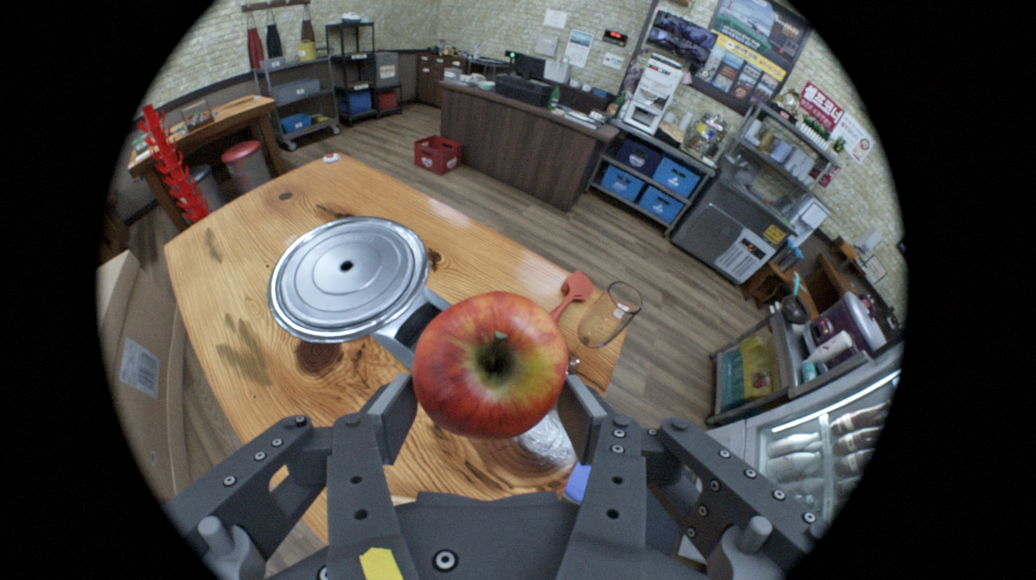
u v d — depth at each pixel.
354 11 1.967
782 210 1.609
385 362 0.412
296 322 0.414
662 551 0.722
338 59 2.085
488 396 0.084
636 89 1.752
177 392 0.676
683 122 1.801
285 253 0.501
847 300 0.636
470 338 0.088
